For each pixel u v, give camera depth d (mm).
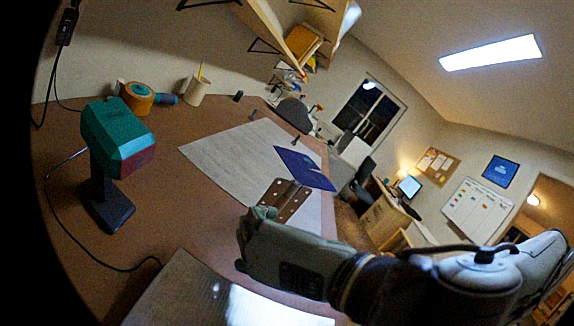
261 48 984
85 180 89
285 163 726
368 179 3239
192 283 119
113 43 175
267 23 425
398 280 84
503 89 1198
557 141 792
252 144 669
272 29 475
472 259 79
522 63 780
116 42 183
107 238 80
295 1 876
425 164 2940
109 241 80
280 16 881
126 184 167
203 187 322
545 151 974
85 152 109
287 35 1173
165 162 283
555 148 847
